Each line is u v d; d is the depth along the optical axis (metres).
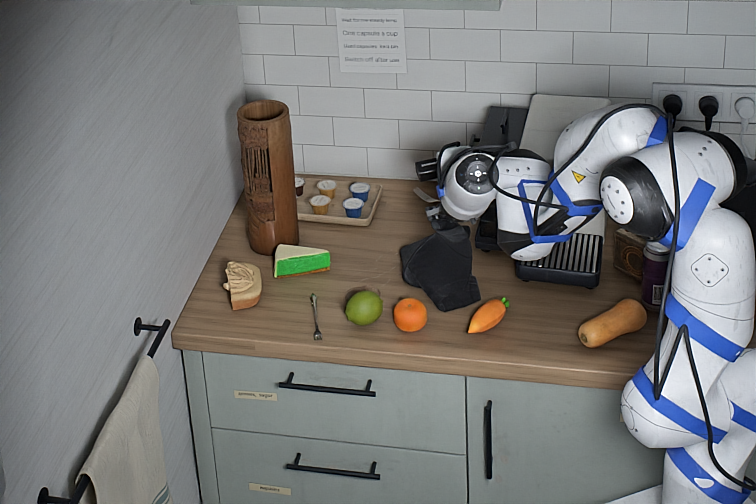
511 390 2.135
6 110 1.583
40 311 1.695
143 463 1.899
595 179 1.788
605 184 1.648
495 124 2.418
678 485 1.734
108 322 1.944
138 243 2.071
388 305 2.270
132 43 2.026
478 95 2.584
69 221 1.787
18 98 1.616
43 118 1.693
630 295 2.245
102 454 1.777
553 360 2.089
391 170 2.705
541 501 2.214
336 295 2.312
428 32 2.555
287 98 2.696
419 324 2.174
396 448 2.248
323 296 2.312
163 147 2.188
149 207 2.122
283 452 2.314
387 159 2.696
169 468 2.254
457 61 2.565
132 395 1.894
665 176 1.617
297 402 2.259
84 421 1.856
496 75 2.557
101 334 1.916
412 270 2.335
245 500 2.385
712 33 2.413
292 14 2.614
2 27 1.567
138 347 2.081
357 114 2.670
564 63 2.511
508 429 2.169
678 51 2.443
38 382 1.693
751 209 2.196
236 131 2.655
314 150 2.732
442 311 2.241
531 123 2.336
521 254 1.977
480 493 2.240
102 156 1.907
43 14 1.687
